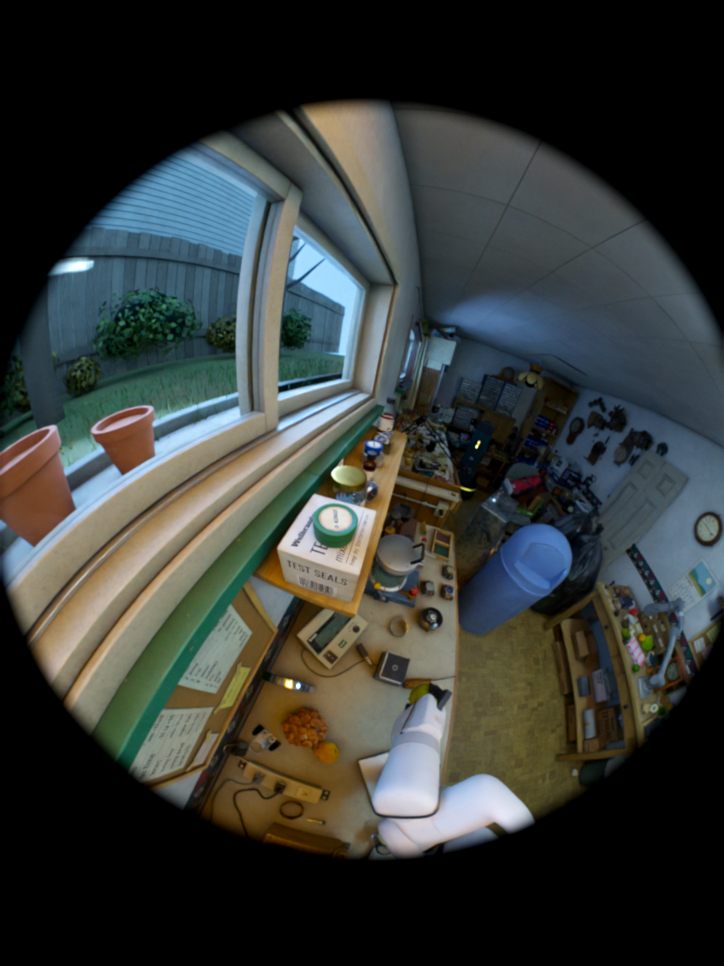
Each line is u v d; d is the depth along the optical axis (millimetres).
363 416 704
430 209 356
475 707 867
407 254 539
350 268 402
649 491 956
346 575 215
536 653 1176
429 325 2572
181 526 154
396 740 171
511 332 1547
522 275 575
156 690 69
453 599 757
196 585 162
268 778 162
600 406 1768
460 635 1350
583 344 915
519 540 1062
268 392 294
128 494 123
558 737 490
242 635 265
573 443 2312
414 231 494
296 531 242
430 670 519
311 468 379
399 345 1044
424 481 1396
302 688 348
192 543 160
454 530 2383
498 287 803
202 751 111
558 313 738
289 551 217
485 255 547
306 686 358
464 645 1279
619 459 1415
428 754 130
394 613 681
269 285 196
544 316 877
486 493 3264
